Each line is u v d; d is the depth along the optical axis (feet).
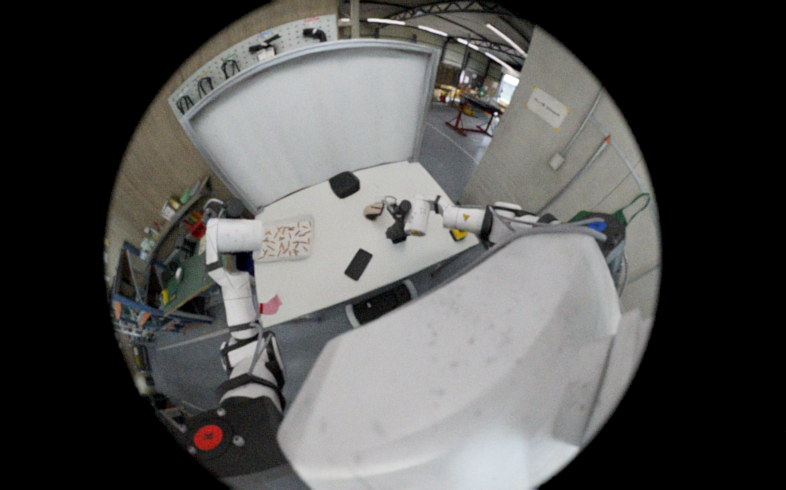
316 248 2.409
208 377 2.585
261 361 0.628
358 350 0.181
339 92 1.463
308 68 0.900
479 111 12.493
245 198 2.177
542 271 0.170
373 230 2.548
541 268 0.177
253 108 1.036
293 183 2.713
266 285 2.143
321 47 0.605
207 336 3.411
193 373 2.304
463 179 6.687
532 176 2.447
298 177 2.643
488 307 0.171
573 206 1.619
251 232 0.755
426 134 8.456
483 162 3.778
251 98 0.875
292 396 3.167
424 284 4.729
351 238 2.485
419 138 2.657
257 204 2.628
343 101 1.643
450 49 8.154
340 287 2.191
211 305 3.482
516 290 0.171
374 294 4.589
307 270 2.268
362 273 2.277
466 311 0.183
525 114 1.613
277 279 2.192
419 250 2.433
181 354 2.451
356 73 1.227
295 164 2.337
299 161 2.312
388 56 1.025
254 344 0.690
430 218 2.671
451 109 12.396
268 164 2.048
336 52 0.795
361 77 1.313
